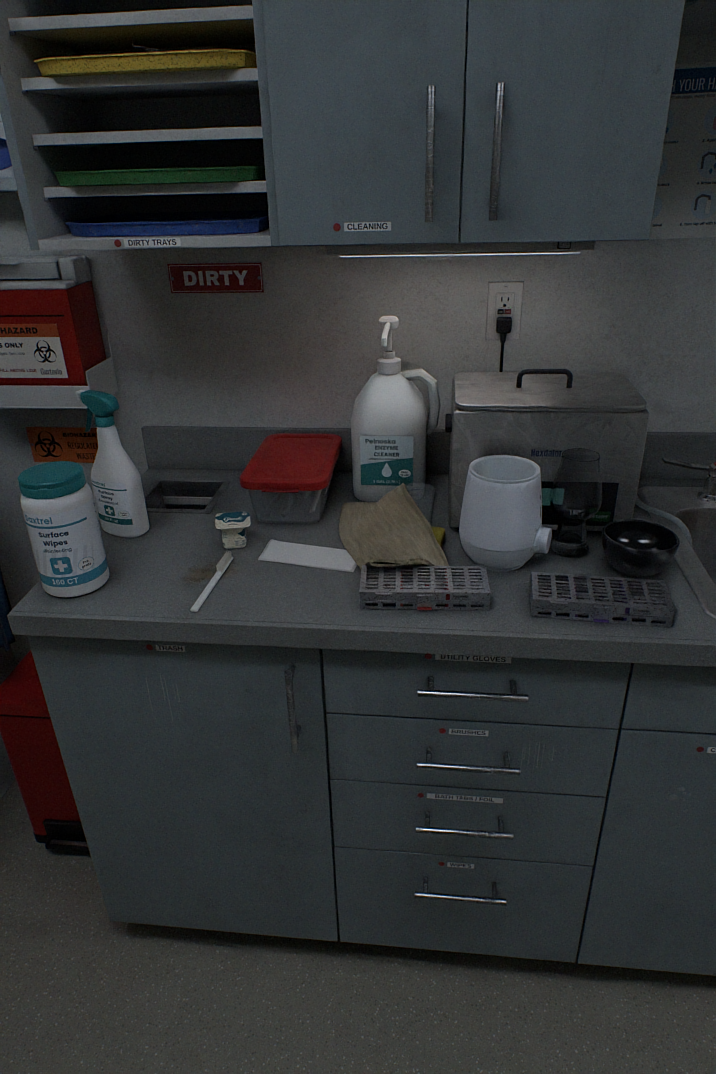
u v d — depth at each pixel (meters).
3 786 2.004
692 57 1.230
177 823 1.381
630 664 1.098
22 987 1.533
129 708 1.255
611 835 1.269
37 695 1.654
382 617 1.117
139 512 1.360
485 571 1.168
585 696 1.135
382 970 1.545
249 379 1.581
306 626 1.101
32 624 1.154
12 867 1.797
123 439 1.683
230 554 1.284
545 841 1.294
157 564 1.284
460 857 1.338
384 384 1.397
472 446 1.272
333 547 1.323
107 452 1.312
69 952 1.599
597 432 1.235
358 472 1.460
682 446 1.525
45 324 1.445
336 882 1.411
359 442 1.428
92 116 1.348
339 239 1.110
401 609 1.135
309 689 1.190
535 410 1.231
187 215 1.385
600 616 1.079
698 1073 1.357
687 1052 1.389
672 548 1.157
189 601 1.172
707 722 1.132
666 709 1.129
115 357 1.592
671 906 1.336
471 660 1.126
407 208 1.079
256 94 1.310
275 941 1.609
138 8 1.268
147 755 1.304
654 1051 1.392
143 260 1.488
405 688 1.167
